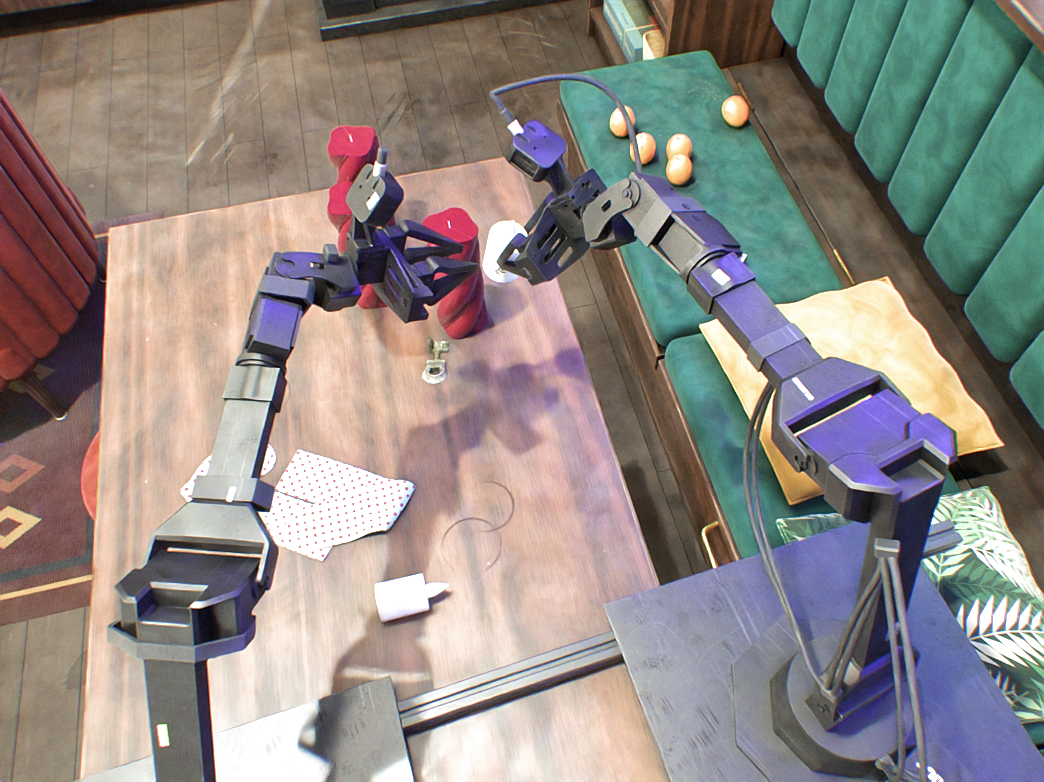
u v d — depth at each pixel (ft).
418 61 9.254
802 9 6.238
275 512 3.670
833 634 2.935
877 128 5.553
